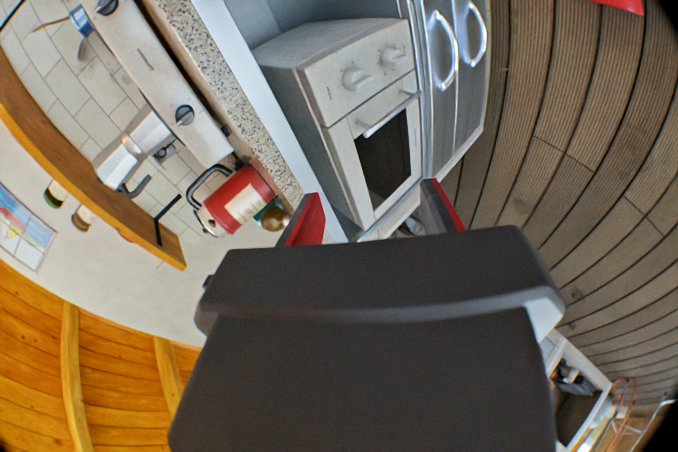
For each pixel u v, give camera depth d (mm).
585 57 306
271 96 296
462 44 451
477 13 387
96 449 381
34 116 310
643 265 345
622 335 491
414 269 52
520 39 473
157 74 265
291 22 616
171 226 945
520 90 614
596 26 200
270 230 659
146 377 1124
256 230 1302
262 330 51
